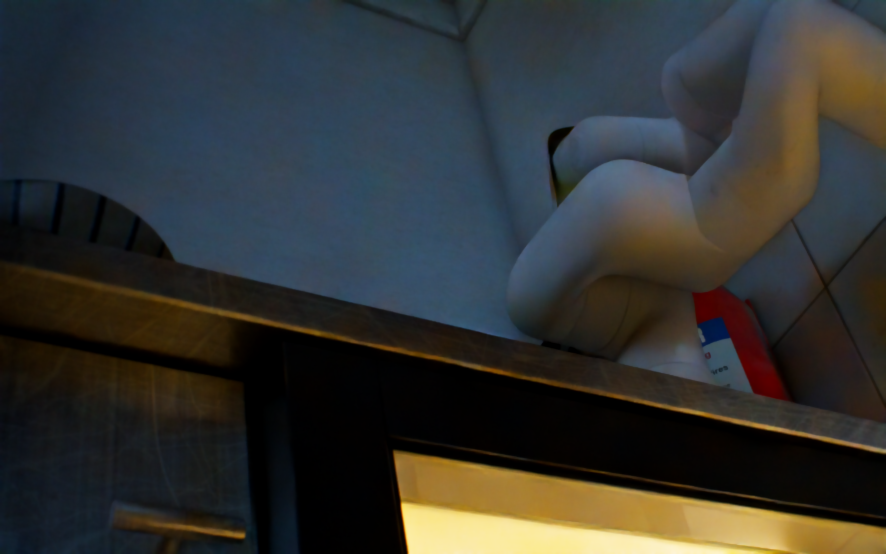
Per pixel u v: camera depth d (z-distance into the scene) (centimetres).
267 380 58.9
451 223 184.4
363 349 61.5
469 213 188.9
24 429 51.2
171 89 170.5
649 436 68.3
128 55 170.7
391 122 195.4
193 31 183.7
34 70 157.1
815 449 76.5
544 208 184.7
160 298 55.7
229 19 191.5
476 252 182.6
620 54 174.5
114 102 161.7
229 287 58.7
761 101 90.8
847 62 91.4
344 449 55.4
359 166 182.1
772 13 91.4
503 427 62.3
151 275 56.3
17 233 53.4
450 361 63.9
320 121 184.9
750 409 75.7
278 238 160.5
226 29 189.0
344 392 57.9
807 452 75.7
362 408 57.8
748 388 118.2
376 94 199.0
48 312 54.5
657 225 96.0
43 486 49.8
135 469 53.1
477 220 188.8
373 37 211.9
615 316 104.9
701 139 124.0
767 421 75.8
